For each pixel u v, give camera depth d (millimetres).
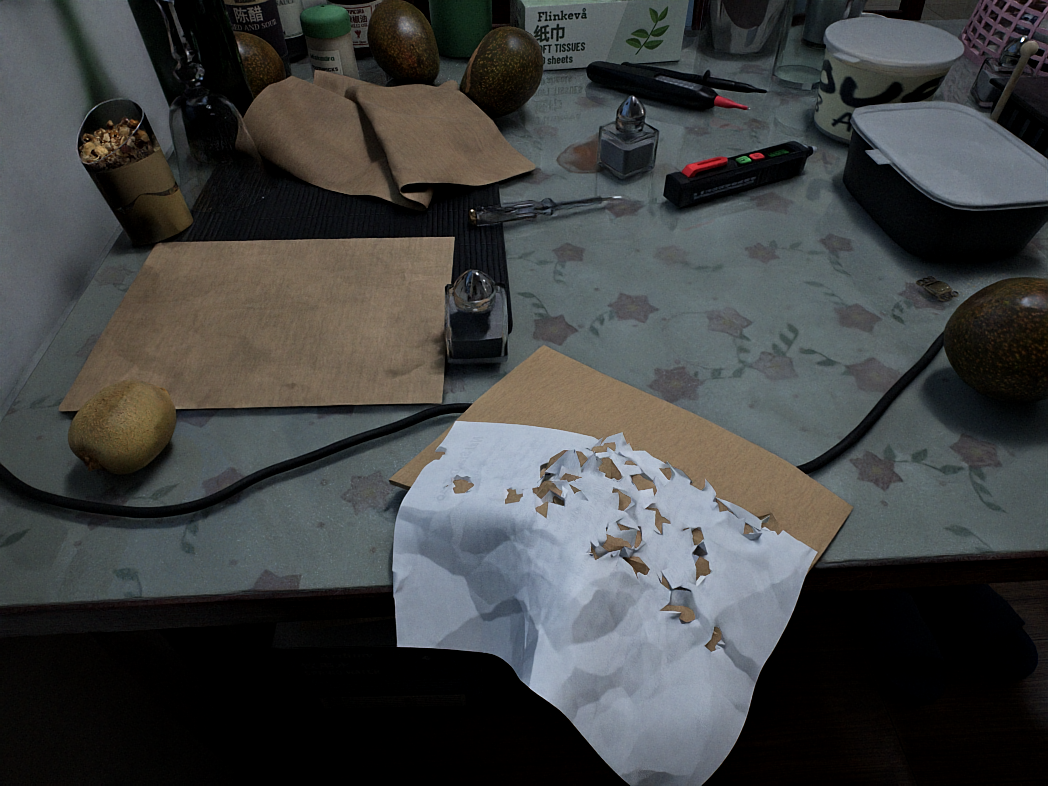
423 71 750
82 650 584
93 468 369
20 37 539
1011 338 379
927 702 1008
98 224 635
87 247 617
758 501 362
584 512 313
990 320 386
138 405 375
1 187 511
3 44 519
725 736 293
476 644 331
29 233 540
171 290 503
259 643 1002
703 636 307
